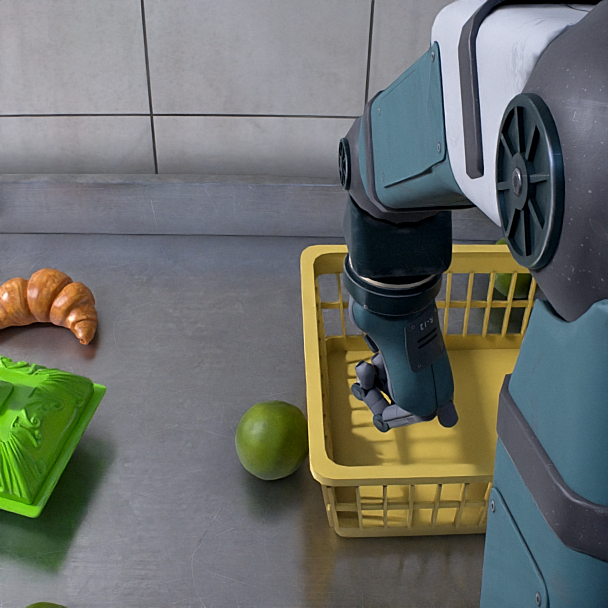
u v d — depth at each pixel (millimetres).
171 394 982
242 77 1065
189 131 1116
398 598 811
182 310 1075
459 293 1103
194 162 1146
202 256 1144
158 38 1031
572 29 216
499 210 239
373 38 1030
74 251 1148
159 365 1012
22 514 808
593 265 201
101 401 972
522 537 260
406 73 411
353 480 750
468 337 1020
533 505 250
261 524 867
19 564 826
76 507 875
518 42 255
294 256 1147
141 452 925
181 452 926
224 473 909
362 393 717
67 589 809
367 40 1032
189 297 1091
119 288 1100
